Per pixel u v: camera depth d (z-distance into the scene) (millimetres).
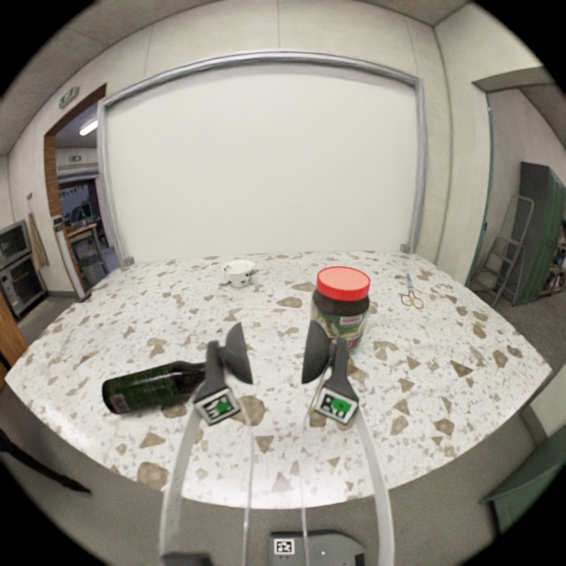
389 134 581
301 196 704
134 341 343
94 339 329
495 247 1460
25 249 1271
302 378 96
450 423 170
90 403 189
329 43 741
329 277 298
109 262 3071
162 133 543
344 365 89
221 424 213
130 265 756
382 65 402
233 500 122
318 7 516
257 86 492
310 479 148
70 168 2178
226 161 627
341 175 668
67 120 834
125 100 430
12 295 1012
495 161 1015
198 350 338
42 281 1675
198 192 674
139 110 472
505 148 905
